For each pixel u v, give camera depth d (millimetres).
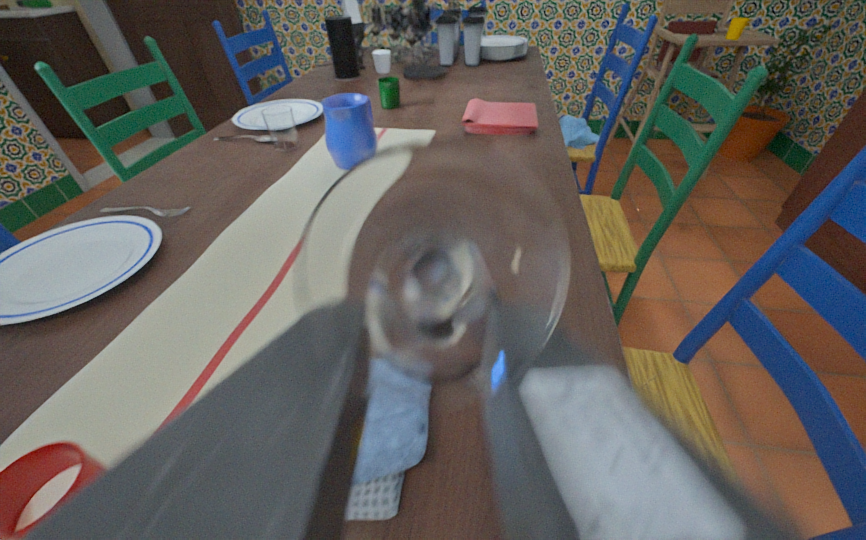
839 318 494
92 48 2806
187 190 778
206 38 2534
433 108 1141
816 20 2190
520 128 949
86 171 2625
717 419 1132
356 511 303
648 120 1094
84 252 612
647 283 1595
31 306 504
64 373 437
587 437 59
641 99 2612
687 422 674
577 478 52
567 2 2316
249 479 51
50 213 2193
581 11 2335
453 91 1274
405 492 330
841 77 2065
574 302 501
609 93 1563
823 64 2188
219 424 60
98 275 566
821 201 516
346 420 69
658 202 2092
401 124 1042
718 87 825
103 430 382
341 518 66
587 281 532
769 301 1495
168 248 622
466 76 1421
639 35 1336
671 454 56
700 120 2642
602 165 2465
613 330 463
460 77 1412
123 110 3078
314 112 1093
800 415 529
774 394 1189
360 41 1543
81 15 2694
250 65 1639
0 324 501
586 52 2476
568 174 784
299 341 80
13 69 2717
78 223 655
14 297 532
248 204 727
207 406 63
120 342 470
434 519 314
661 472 53
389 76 1455
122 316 505
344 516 68
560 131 969
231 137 977
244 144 963
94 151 2903
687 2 2055
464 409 389
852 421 1116
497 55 1593
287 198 739
